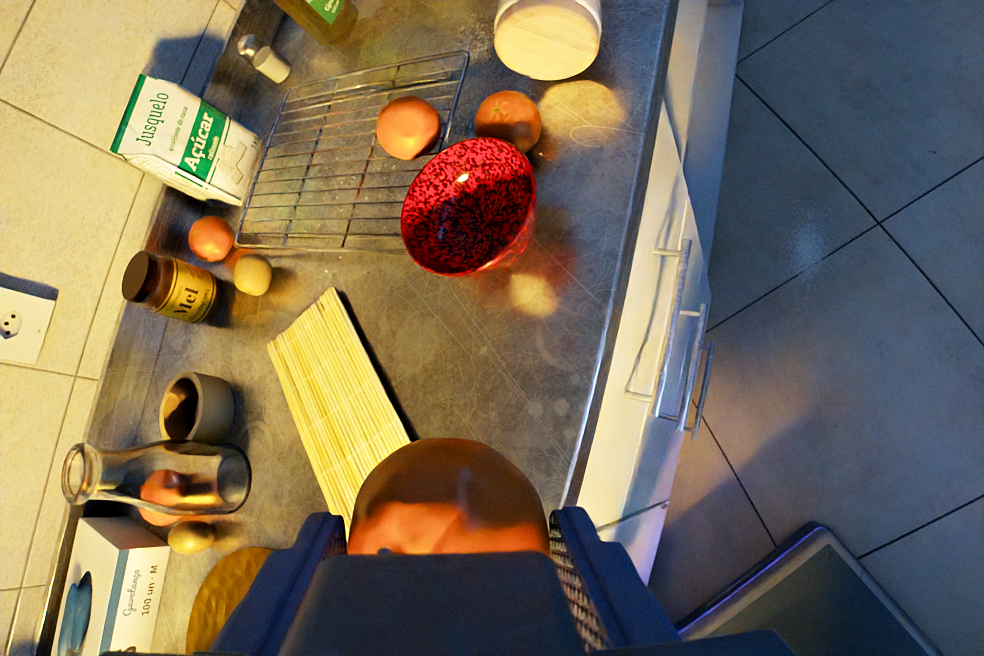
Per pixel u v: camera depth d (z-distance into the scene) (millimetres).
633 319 523
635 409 602
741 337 1182
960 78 1054
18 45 510
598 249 435
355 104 632
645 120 442
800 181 1190
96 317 645
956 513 897
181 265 615
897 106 1111
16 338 551
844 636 756
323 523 146
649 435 713
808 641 779
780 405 1107
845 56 1195
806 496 1038
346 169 607
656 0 464
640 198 449
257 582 114
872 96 1144
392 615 53
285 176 663
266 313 614
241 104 759
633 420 603
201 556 577
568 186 462
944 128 1052
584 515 151
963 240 992
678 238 677
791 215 1184
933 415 955
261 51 703
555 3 403
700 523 1128
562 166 470
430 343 491
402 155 500
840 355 1068
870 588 757
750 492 1094
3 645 580
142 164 588
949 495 909
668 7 459
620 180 440
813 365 1091
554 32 427
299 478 530
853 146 1144
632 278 496
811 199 1168
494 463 152
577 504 463
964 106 1039
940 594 877
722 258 1243
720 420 1162
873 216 1094
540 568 63
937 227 1022
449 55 549
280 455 550
